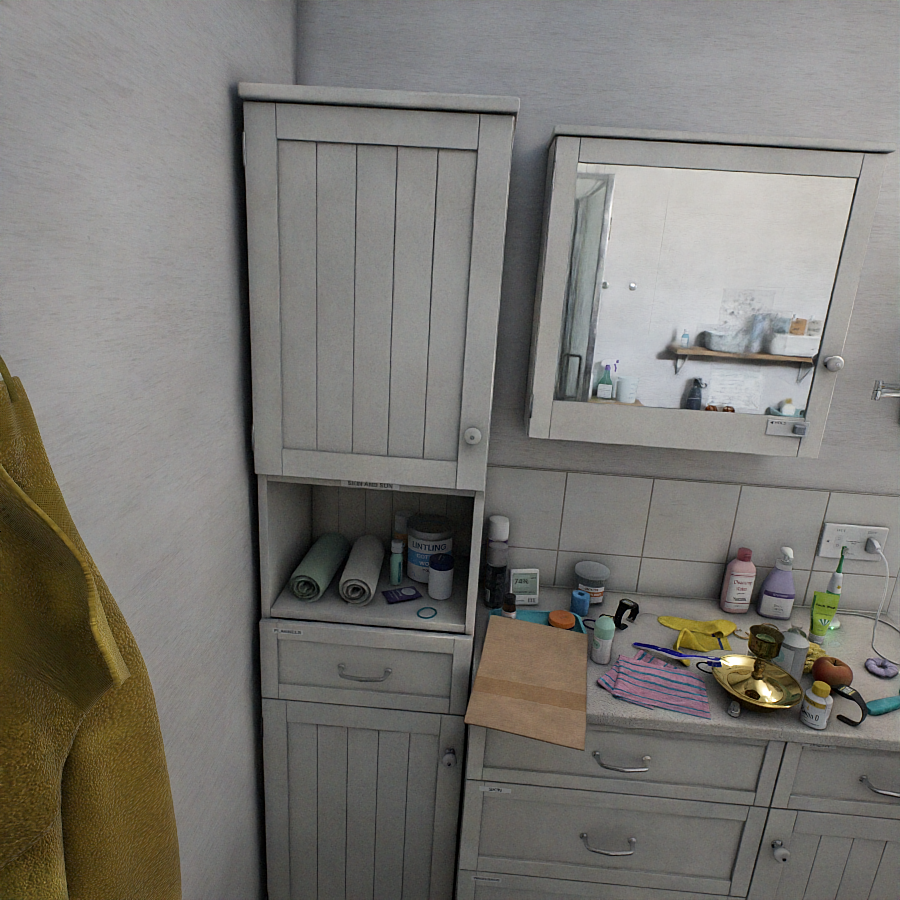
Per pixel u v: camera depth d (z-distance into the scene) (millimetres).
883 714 1182
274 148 1007
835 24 1223
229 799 1218
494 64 1275
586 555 1555
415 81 1292
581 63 1266
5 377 455
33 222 588
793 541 1514
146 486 825
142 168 761
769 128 1279
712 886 1267
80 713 512
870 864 1238
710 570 1547
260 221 1039
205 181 927
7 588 450
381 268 1056
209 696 1084
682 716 1142
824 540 1498
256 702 1338
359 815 1384
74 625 496
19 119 561
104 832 551
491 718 1109
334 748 1337
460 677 1262
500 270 1040
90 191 667
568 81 1276
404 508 1524
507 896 1314
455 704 1281
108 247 705
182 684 975
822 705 1113
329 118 990
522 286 1393
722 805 1211
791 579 1470
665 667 1260
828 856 1238
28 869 494
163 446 861
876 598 1543
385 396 1117
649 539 1534
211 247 963
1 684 447
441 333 1081
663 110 1281
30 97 572
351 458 1146
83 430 685
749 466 1478
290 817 1397
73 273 649
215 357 1007
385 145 1002
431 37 1268
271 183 1022
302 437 1147
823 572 1533
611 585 1574
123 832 571
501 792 1231
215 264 982
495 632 1321
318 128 995
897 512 1479
